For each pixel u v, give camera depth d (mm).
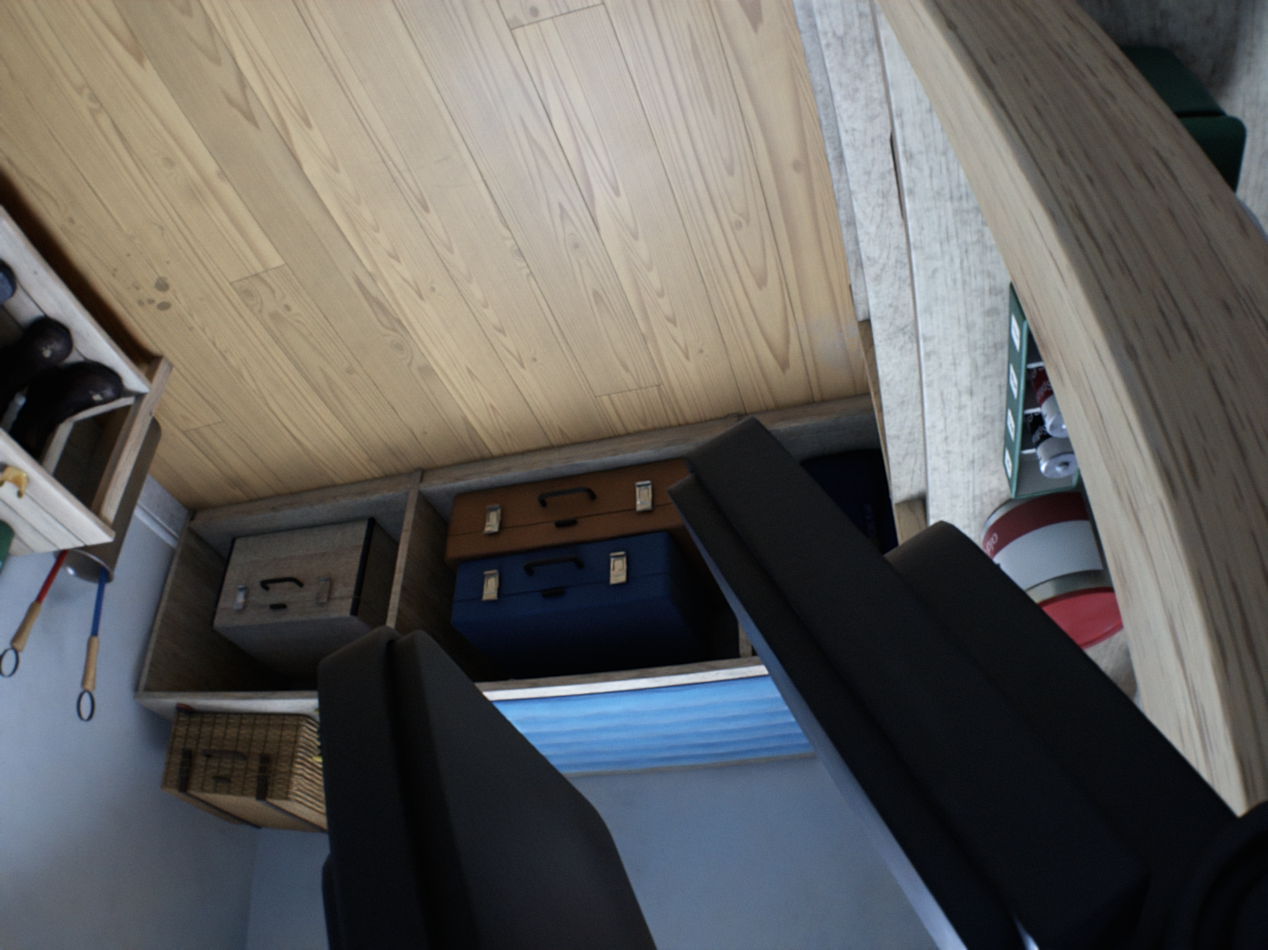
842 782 50
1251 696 87
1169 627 112
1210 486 107
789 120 1291
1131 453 124
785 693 58
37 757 1502
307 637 2034
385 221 1455
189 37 1133
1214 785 92
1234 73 308
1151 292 130
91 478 1704
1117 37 306
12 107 1180
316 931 1956
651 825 1941
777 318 1635
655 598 1703
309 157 1340
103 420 1896
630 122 1303
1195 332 122
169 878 1784
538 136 1324
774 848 1825
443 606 1999
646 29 1171
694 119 1296
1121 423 127
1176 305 127
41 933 1322
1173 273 131
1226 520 103
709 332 1668
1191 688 103
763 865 1807
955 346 465
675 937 1752
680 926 1766
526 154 1351
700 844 1880
